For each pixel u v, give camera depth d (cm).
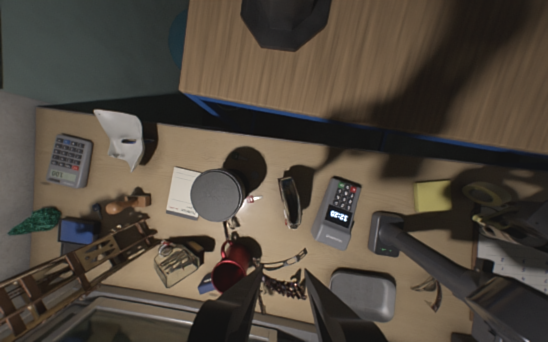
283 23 29.7
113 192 41.3
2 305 21.7
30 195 42.6
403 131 32.4
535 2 28.7
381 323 38.4
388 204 36.5
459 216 35.5
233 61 32.9
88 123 40.6
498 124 30.2
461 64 29.9
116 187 41.2
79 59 48.1
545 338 11.8
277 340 37.8
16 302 37.2
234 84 33.2
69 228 41.3
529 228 20.2
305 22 30.6
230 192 26.8
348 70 31.4
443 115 30.7
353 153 36.3
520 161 108.2
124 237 41.9
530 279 35.0
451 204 35.5
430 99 30.7
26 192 41.9
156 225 41.1
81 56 48.4
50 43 42.4
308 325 39.3
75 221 40.8
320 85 31.9
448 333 37.4
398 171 35.8
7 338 23.6
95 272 43.2
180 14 63.4
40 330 35.5
